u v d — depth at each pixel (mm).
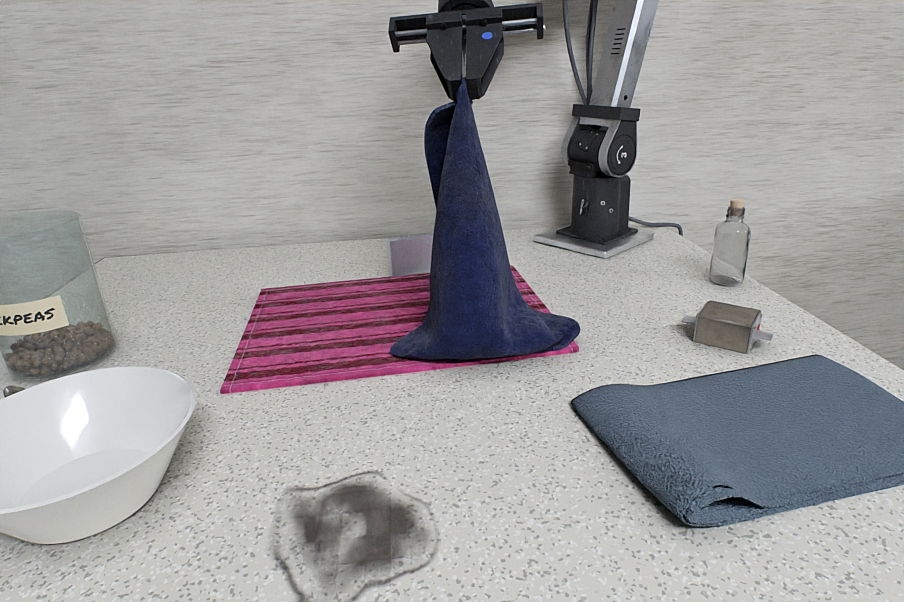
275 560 324
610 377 496
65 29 780
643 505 353
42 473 388
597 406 433
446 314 504
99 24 783
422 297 672
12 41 778
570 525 341
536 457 401
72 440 407
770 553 314
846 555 310
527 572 310
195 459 412
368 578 310
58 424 405
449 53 524
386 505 361
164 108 833
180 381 406
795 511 342
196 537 342
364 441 425
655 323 592
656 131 925
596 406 433
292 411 466
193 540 340
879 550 312
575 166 824
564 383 490
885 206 1022
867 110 949
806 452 380
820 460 372
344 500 367
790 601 285
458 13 538
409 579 309
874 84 934
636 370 506
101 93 816
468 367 522
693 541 325
